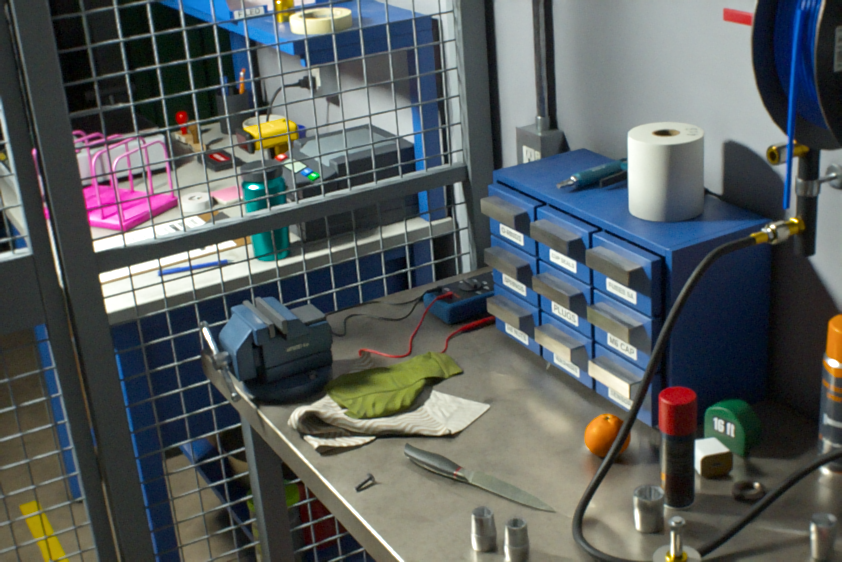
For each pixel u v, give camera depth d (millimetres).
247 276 2236
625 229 1617
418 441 1684
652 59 1770
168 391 2325
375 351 1940
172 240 1975
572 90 1968
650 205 1628
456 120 2200
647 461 1592
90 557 3029
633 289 1597
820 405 1527
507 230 1846
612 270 1586
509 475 1587
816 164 1468
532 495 1533
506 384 1814
